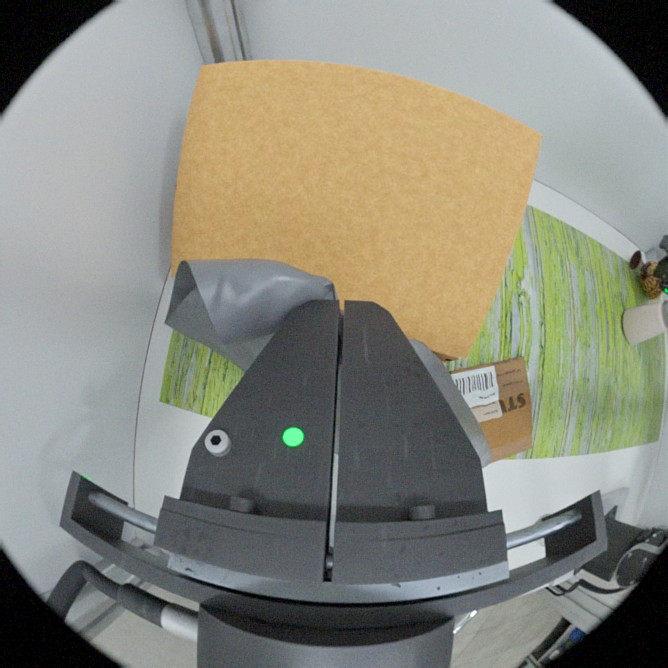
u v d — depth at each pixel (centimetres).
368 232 17.9
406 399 7.2
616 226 30.0
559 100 16.3
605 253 29.3
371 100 13.7
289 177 16.9
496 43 13.3
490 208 15.7
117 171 15.4
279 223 18.5
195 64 17.3
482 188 15.2
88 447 16.6
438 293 19.0
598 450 23.8
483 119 12.9
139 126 15.4
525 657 52.8
